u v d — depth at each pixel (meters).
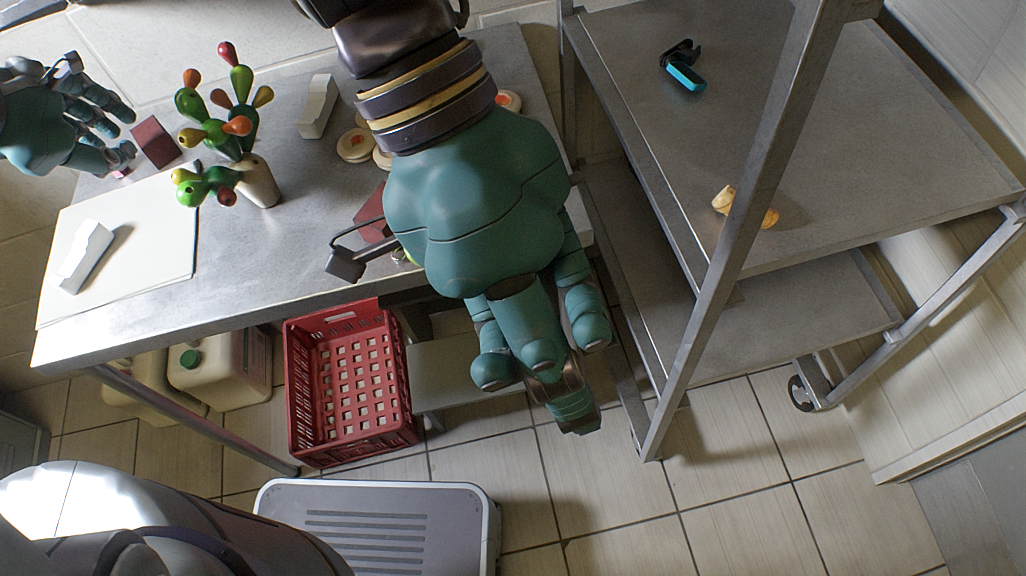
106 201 0.905
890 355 1.045
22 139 0.601
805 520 1.312
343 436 1.544
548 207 0.341
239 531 0.549
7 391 1.738
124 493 0.452
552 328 0.363
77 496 0.454
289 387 1.467
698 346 0.728
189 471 1.554
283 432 1.583
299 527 1.170
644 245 1.136
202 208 0.868
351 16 0.301
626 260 1.123
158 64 0.936
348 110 0.939
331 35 0.973
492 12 1.003
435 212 0.320
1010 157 0.753
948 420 1.021
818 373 1.341
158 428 1.632
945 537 1.192
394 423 1.546
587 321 0.353
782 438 1.416
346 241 0.799
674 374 0.838
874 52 0.814
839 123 0.750
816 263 1.070
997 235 0.714
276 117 0.954
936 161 0.700
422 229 0.358
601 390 1.537
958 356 0.963
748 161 0.449
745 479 1.378
